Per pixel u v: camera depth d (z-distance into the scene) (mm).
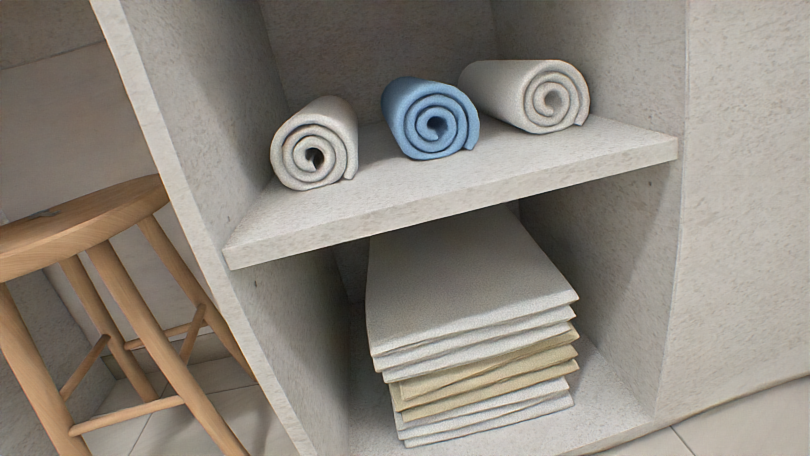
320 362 486
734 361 414
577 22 403
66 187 685
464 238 569
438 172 343
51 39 553
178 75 275
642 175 367
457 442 479
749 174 316
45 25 545
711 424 478
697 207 321
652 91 318
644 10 297
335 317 649
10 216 690
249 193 384
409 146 377
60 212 502
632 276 427
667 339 381
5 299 427
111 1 211
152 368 857
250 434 648
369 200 314
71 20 548
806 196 335
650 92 322
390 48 654
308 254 573
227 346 718
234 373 812
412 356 417
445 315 423
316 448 378
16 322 435
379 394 584
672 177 322
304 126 361
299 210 331
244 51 465
